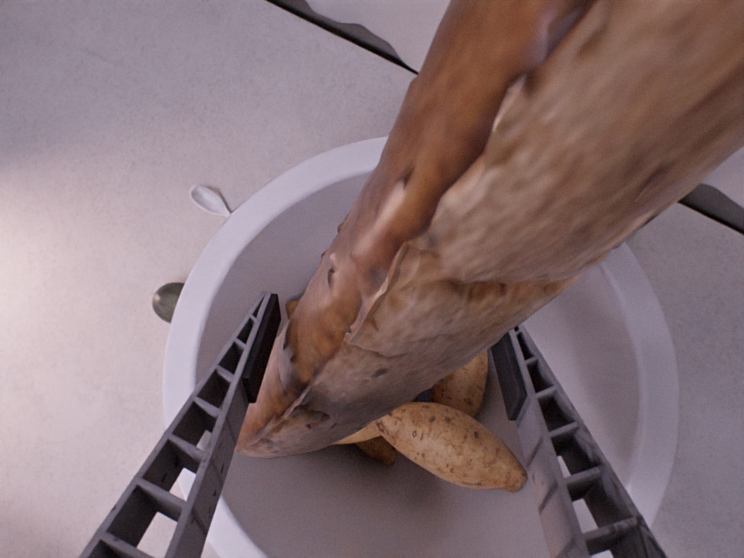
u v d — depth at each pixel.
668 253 0.480
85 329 0.530
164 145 0.548
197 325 0.247
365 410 0.126
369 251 0.071
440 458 0.290
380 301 0.072
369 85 0.533
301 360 0.104
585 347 0.278
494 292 0.079
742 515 0.444
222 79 0.552
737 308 0.467
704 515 0.448
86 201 0.549
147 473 0.081
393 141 0.065
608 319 0.245
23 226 0.553
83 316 0.532
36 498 0.512
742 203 0.474
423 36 0.464
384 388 0.110
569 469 0.093
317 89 0.539
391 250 0.067
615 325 0.240
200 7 0.566
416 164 0.059
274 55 0.549
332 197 0.273
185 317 0.249
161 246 0.534
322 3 0.527
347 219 0.088
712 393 0.460
